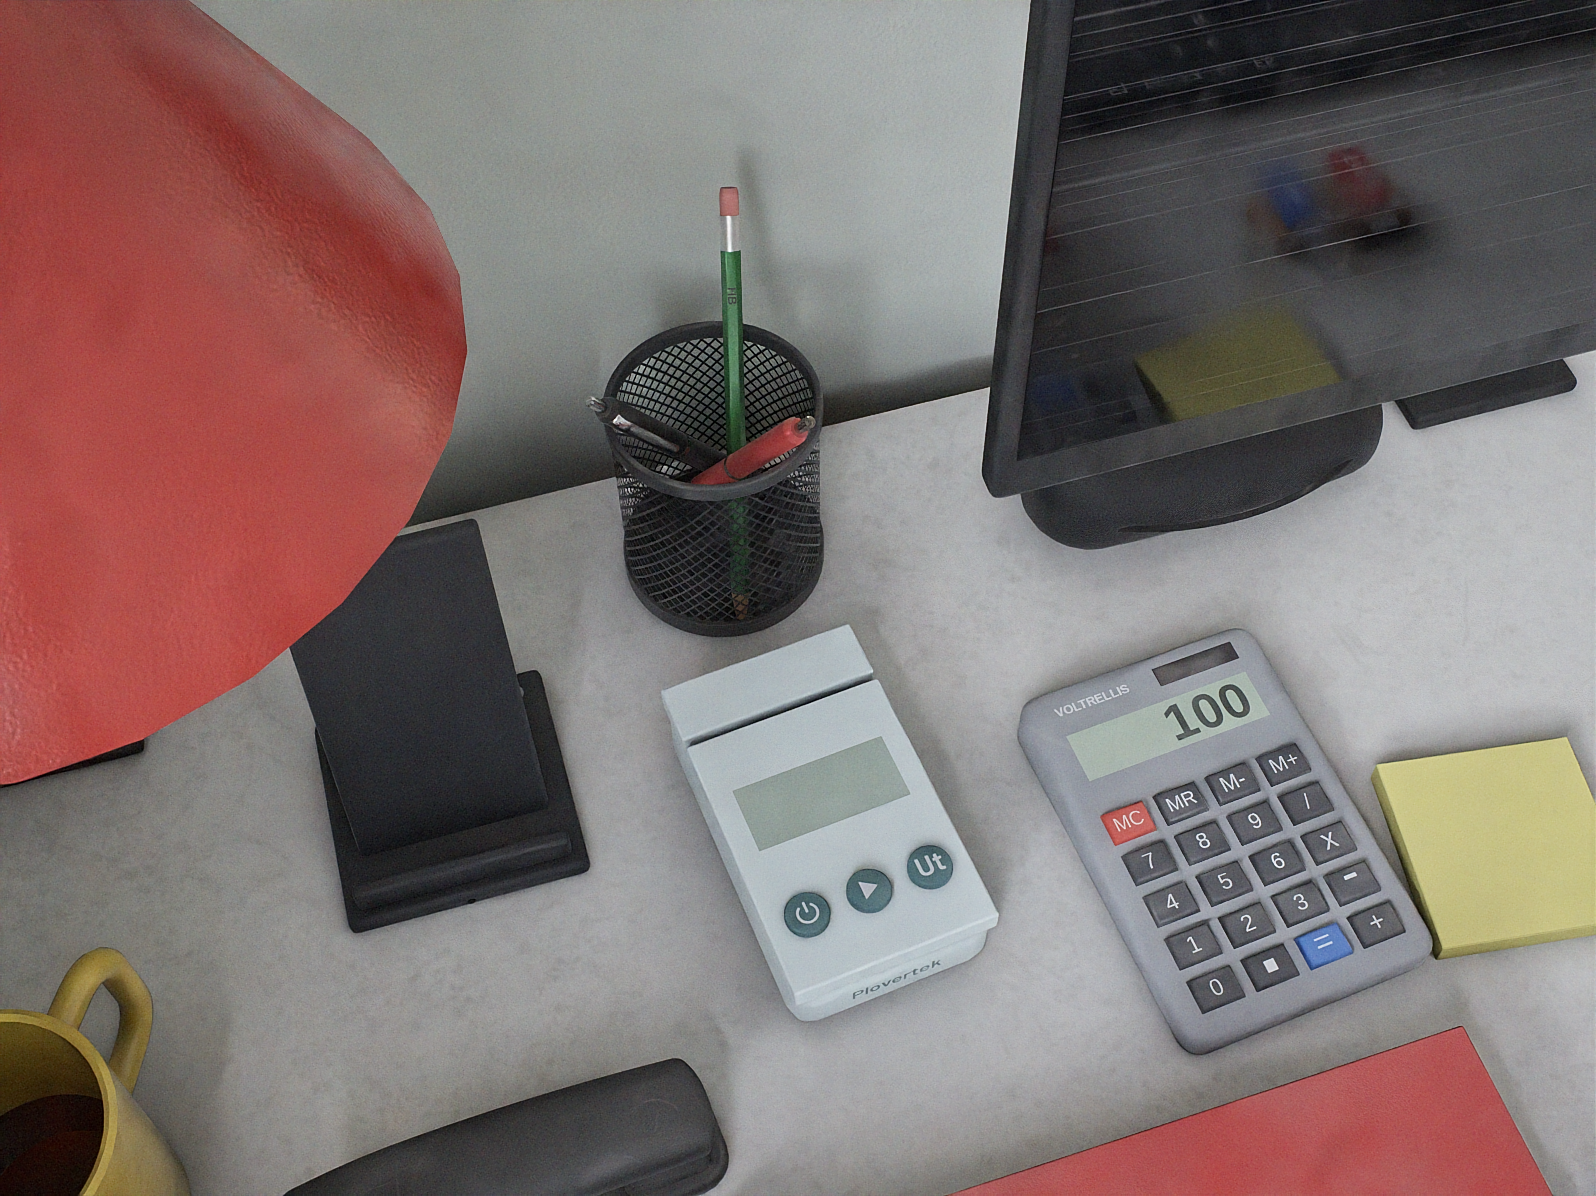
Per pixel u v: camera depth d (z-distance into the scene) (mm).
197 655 255
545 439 822
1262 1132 594
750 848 661
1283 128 516
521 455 826
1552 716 731
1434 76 517
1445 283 596
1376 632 755
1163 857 680
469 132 675
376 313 275
